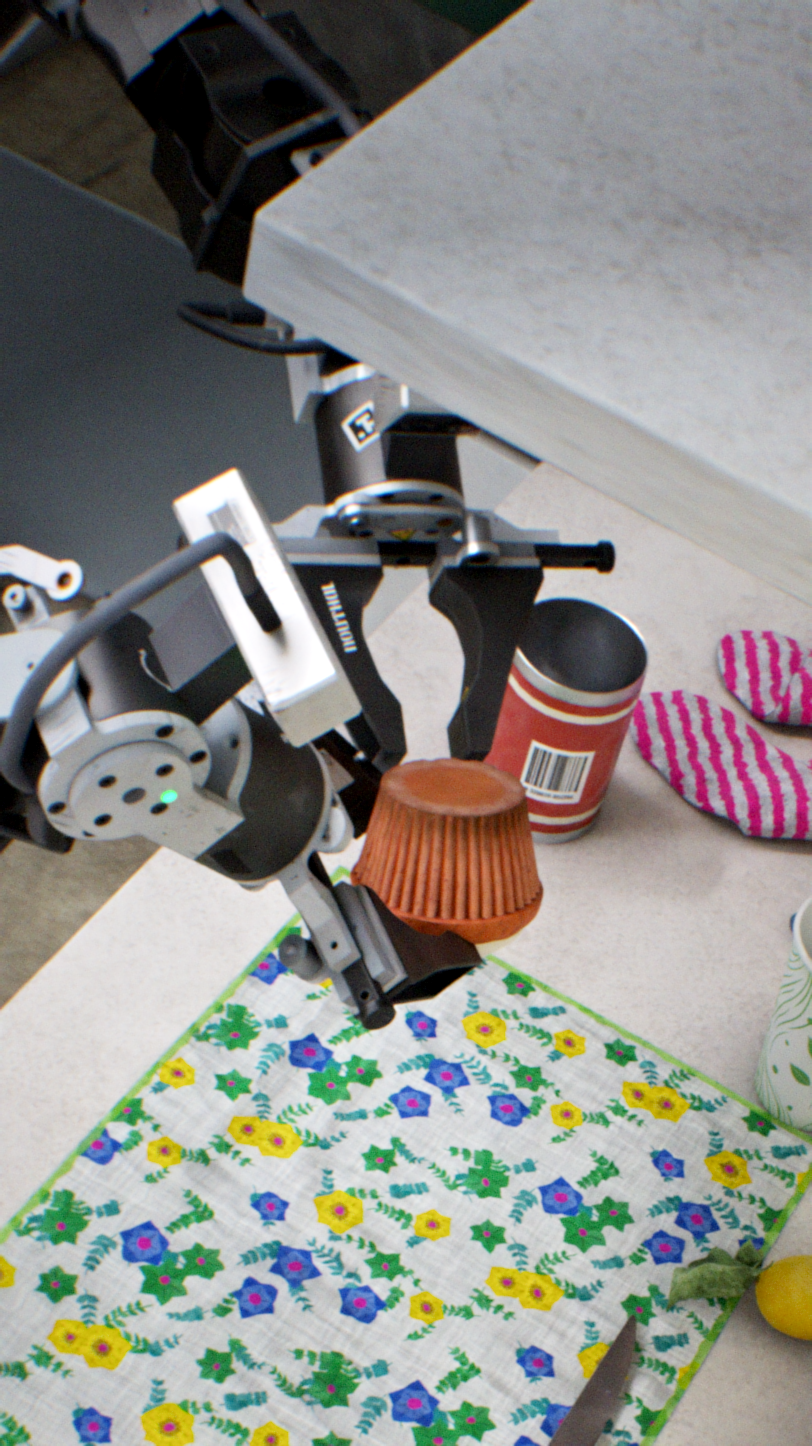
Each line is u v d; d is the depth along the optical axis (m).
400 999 0.974
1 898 2.496
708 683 1.533
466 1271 1.237
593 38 0.638
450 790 1.001
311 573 1.023
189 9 1.059
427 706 1.463
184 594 2.795
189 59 1.055
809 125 0.639
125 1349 1.165
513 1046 1.327
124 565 2.799
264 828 0.898
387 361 0.571
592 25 0.642
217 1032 1.286
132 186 3.225
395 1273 1.226
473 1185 1.268
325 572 1.025
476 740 1.031
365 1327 1.204
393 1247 1.235
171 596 2.788
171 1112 1.250
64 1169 1.215
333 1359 1.189
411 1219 1.247
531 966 1.365
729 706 1.526
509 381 0.559
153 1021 1.281
